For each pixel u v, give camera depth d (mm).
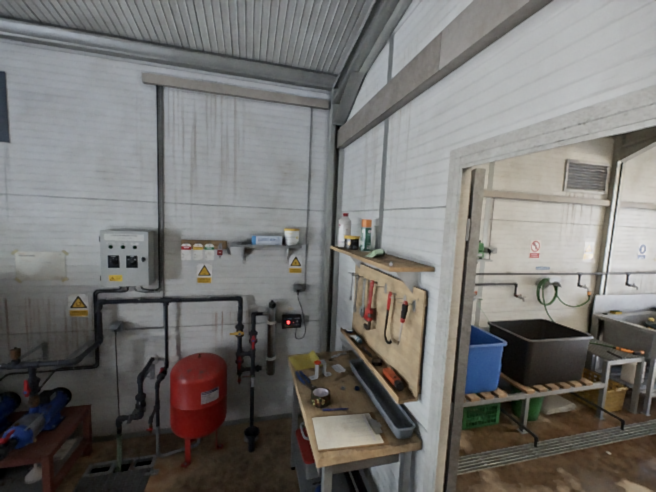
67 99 2121
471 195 1221
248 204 2512
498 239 3208
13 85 2037
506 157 957
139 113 2242
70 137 2150
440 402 1260
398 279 1588
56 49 2077
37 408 1918
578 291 3590
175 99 2293
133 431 2472
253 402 2490
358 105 2286
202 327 2524
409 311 1459
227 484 2084
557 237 3416
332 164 2598
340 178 2630
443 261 1257
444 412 1277
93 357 2338
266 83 2452
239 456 2331
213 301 2524
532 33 878
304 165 2597
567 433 2763
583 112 738
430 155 1364
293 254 2656
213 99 2360
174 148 2327
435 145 1328
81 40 2102
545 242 3378
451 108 1227
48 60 2071
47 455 1795
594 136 713
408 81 1442
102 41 2134
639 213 3713
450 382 1269
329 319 2804
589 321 3692
